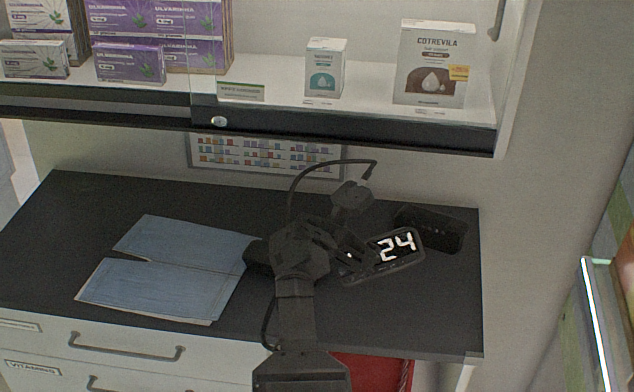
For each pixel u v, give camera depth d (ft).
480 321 3.832
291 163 4.682
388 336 3.728
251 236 4.400
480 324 3.812
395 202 4.767
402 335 3.736
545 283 5.192
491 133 3.372
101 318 3.820
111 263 4.140
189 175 4.914
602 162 4.358
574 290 4.965
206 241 4.342
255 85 3.377
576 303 4.859
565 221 4.742
